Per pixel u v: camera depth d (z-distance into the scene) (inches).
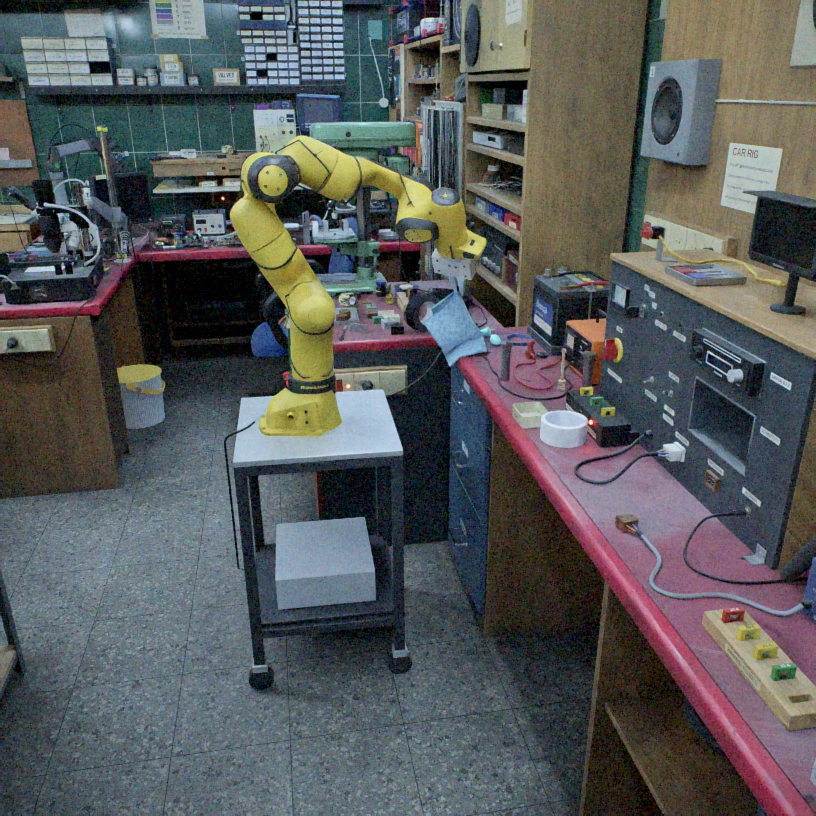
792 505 46.68
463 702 83.22
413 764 75.68
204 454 139.66
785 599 45.68
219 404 161.60
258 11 171.32
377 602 85.44
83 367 119.31
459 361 86.48
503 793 72.54
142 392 147.31
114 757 76.73
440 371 102.21
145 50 176.40
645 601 45.56
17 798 72.43
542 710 82.10
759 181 70.48
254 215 71.06
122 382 146.08
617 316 67.68
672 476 60.03
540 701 83.30
